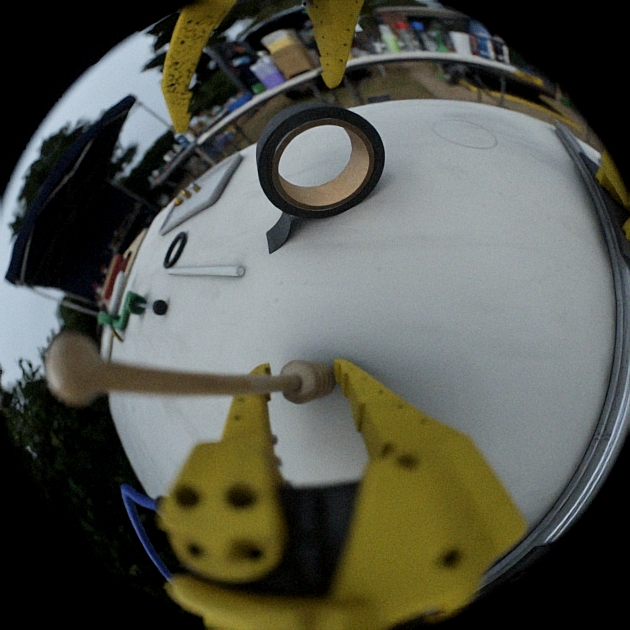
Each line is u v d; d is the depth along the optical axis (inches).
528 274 2.56
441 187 3.94
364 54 15.46
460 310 3.23
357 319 4.14
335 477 3.34
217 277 6.87
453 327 3.22
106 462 11.40
